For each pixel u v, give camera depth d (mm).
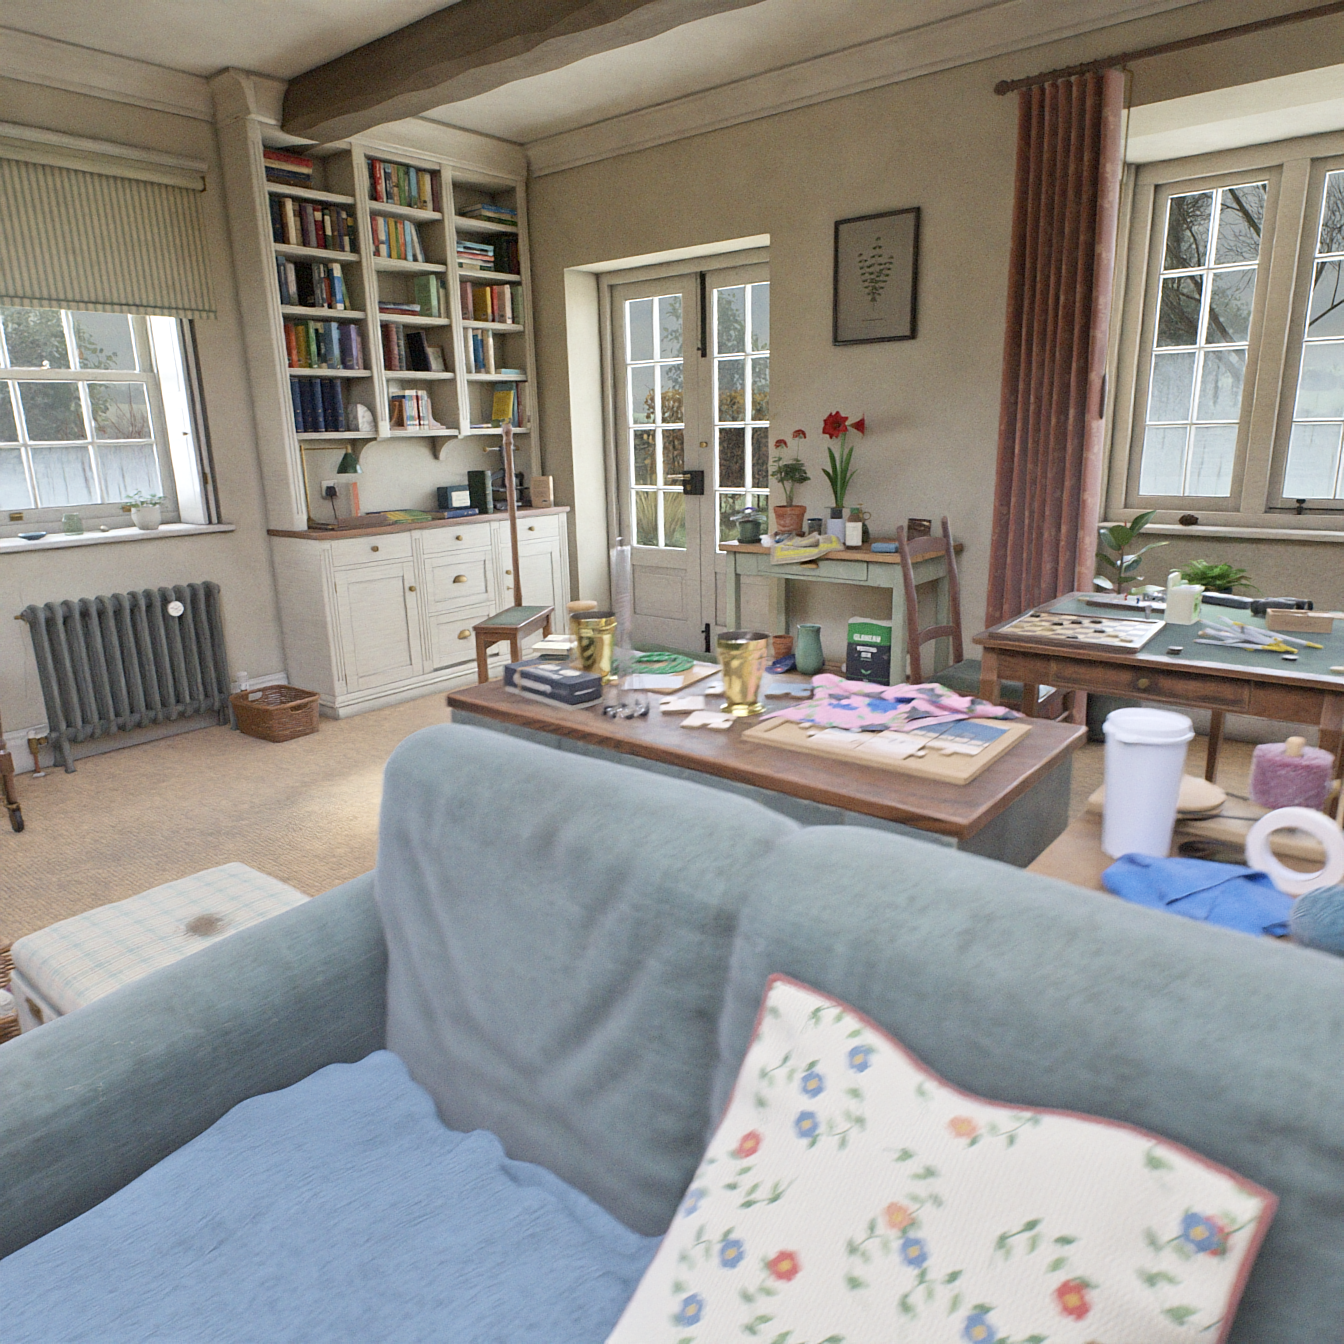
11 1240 1052
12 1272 1002
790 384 4390
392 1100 1240
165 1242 1029
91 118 3738
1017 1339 678
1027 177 3454
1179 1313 655
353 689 4521
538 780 1240
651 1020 1045
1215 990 754
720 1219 821
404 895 1349
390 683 4679
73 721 3883
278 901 1850
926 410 4009
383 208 4500
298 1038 1294
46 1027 1148
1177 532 4181
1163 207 4100
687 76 4054
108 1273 1002
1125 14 3262
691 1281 805
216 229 4154
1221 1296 660
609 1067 1087
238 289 4251
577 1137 1135
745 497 5043
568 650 3545
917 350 3980
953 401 3929
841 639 4503
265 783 3673
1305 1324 675
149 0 3225
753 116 4214
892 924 900
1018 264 3522
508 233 5135
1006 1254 706
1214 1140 706
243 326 4289
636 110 4466
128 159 3856
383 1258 1015
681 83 4135
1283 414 3985
